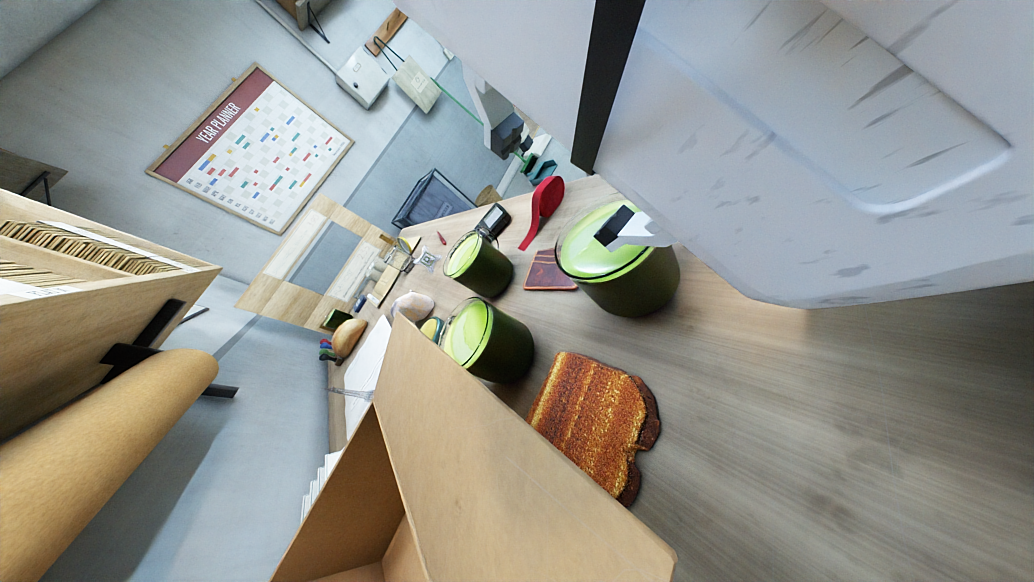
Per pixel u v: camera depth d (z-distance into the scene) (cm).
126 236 58.4
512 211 52.5
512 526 8.6
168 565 30.5
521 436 9.3
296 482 48.4
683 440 16.9
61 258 35.6
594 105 6.4
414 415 17.0
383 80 187.7
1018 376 10.6
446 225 81.4
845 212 5.0
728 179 6.0
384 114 200.7
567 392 23.0
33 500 19.9
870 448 12.1
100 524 31.1
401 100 207.3
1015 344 11.0
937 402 11.5
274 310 106.4
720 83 5.0
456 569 10.3
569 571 6.8
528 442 8.9
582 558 6.7
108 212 127.1
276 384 75.1
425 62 215.4
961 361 11.6
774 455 14.0
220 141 147.3
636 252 17.1
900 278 5.2
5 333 24.3
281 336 109.9
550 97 7.6
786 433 14.1
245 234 159.5
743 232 6.7
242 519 38.5
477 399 11.9
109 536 30.5
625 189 8.4
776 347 16.0
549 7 5.8
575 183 41.2
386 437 20.6
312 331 134.7
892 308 13.7
